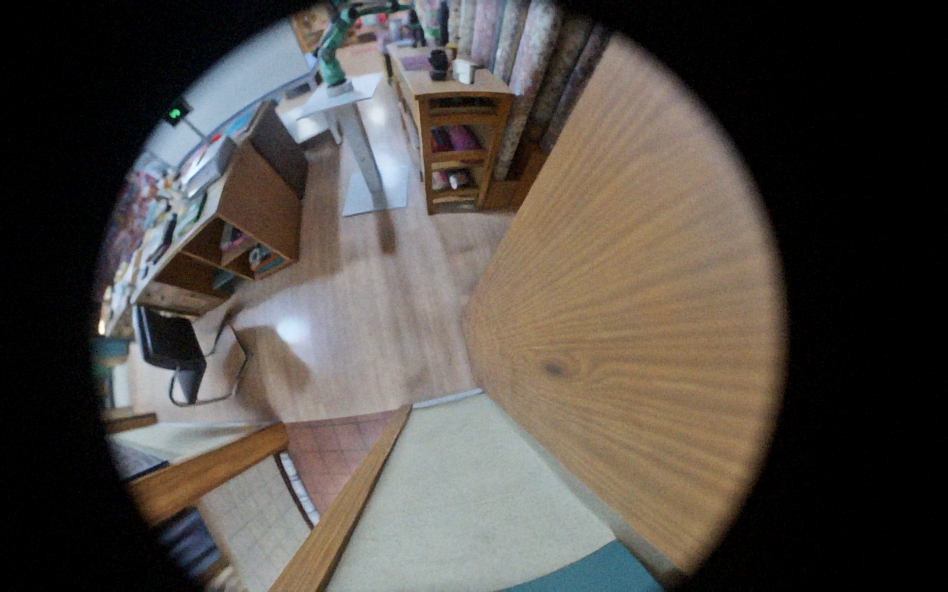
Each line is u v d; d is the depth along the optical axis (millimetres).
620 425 140
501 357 551
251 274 1150
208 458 492
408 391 1223
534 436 389
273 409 1203
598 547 116
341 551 184
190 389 746
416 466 485
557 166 141
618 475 134
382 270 1282
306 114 472
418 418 938
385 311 1261
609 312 146
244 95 473
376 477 426
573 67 290
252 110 572
